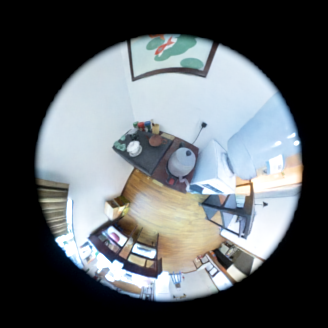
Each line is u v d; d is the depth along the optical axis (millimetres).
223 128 186
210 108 134
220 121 163
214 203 798
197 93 87
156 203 900
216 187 231
